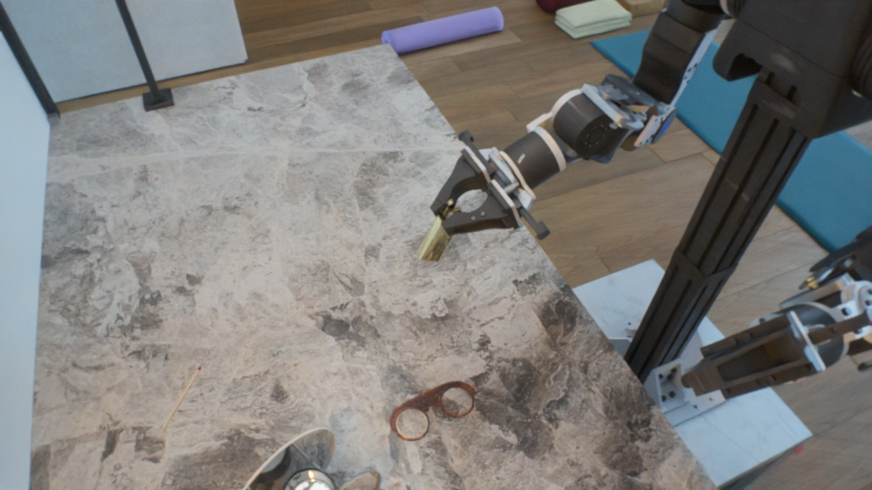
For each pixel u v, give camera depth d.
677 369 0.998
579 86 2.576
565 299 0.853
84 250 0.923
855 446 1.439
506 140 2.308
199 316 0.834
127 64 2.515
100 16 2.338
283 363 0.781
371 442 0.705
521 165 0.614
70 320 0.829
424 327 0.820
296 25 2.983
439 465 0.685
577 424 0.719
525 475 0.676
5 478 0.622
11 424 0.670
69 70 2.436
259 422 0.723
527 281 0.876
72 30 2.333
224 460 0.689
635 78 0.787
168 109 1.192
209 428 0.717
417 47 2.763
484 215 0.613
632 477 0.673
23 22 2.241
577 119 0.615
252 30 2.949
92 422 0.722
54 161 1.079
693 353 1.009
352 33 2.920
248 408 0.736
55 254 0.917
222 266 0.899
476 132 2.345
